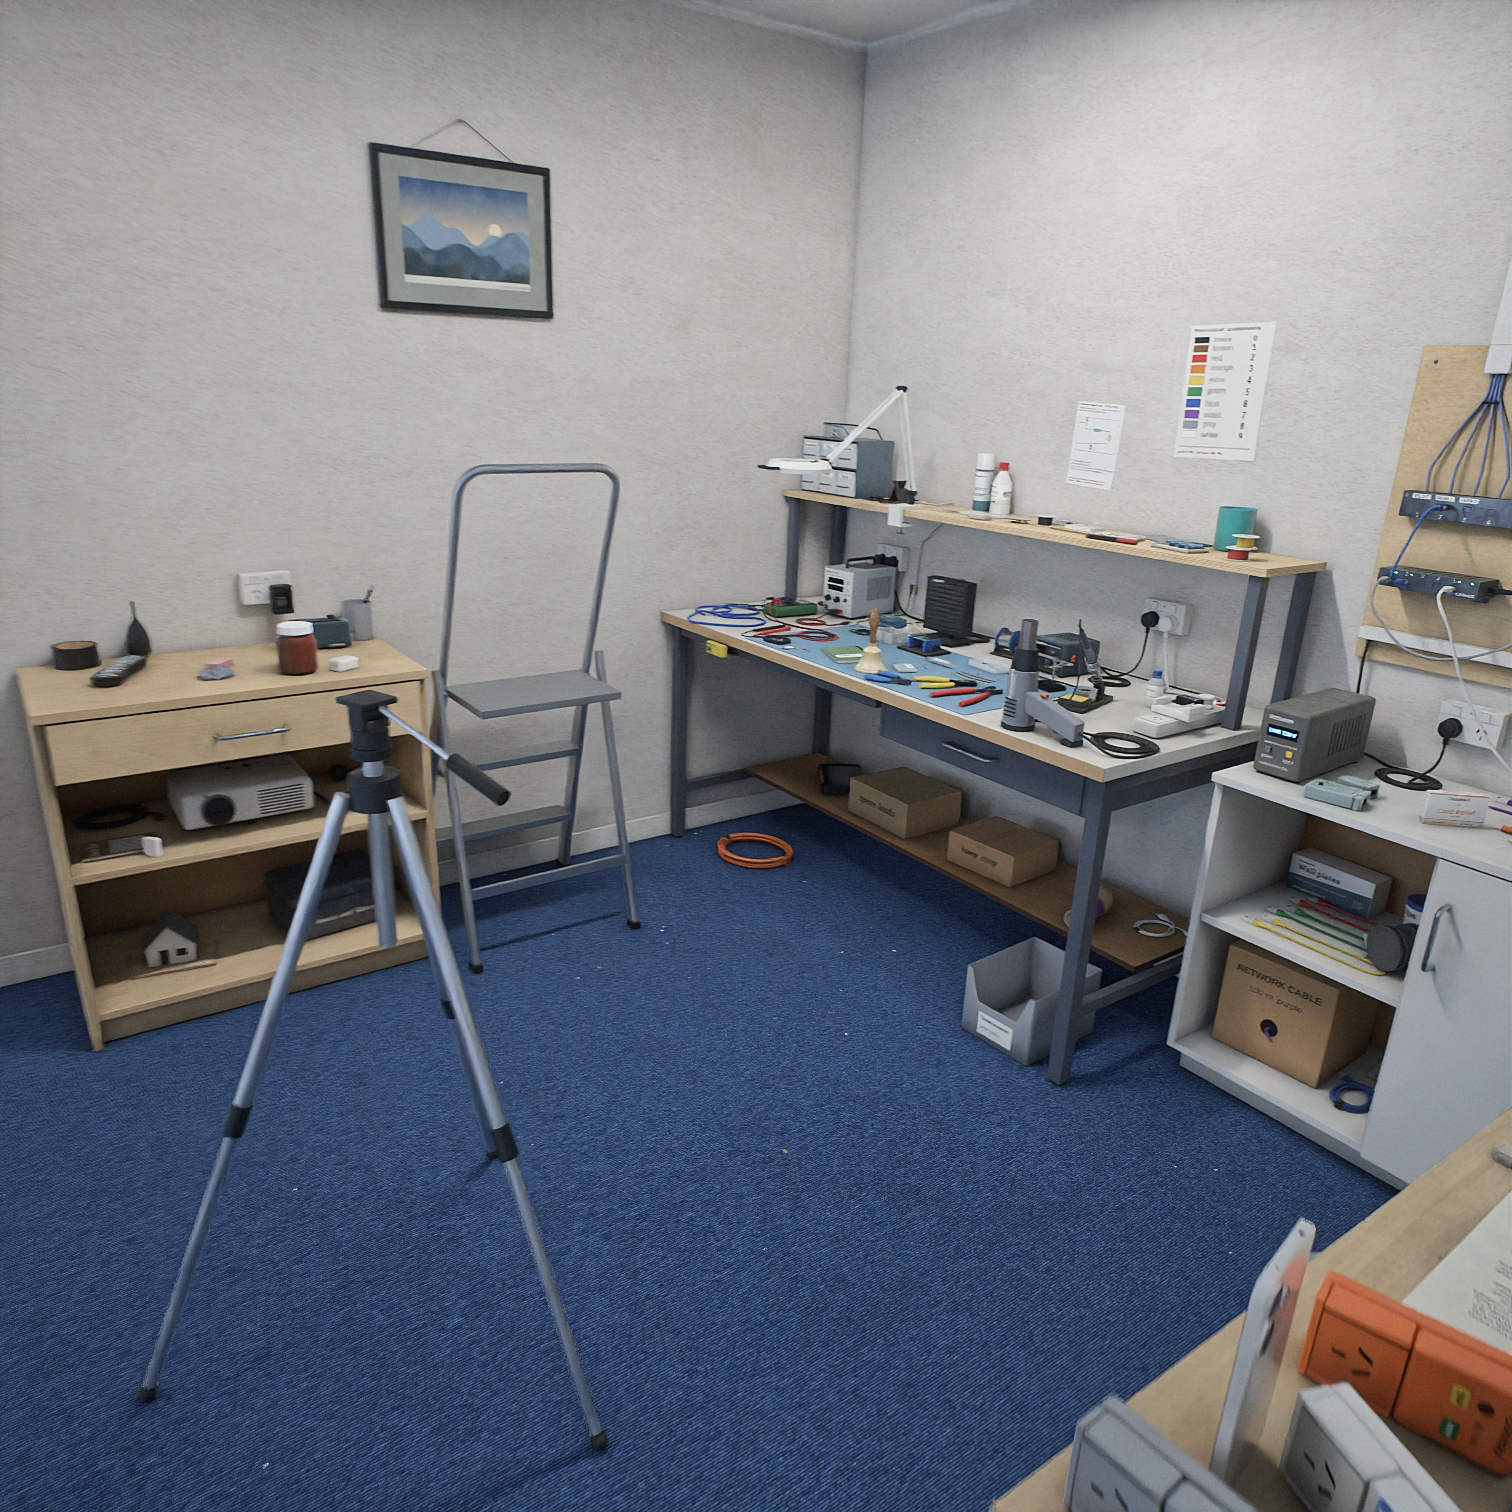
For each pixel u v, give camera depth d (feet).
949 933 10.163
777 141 10.492
